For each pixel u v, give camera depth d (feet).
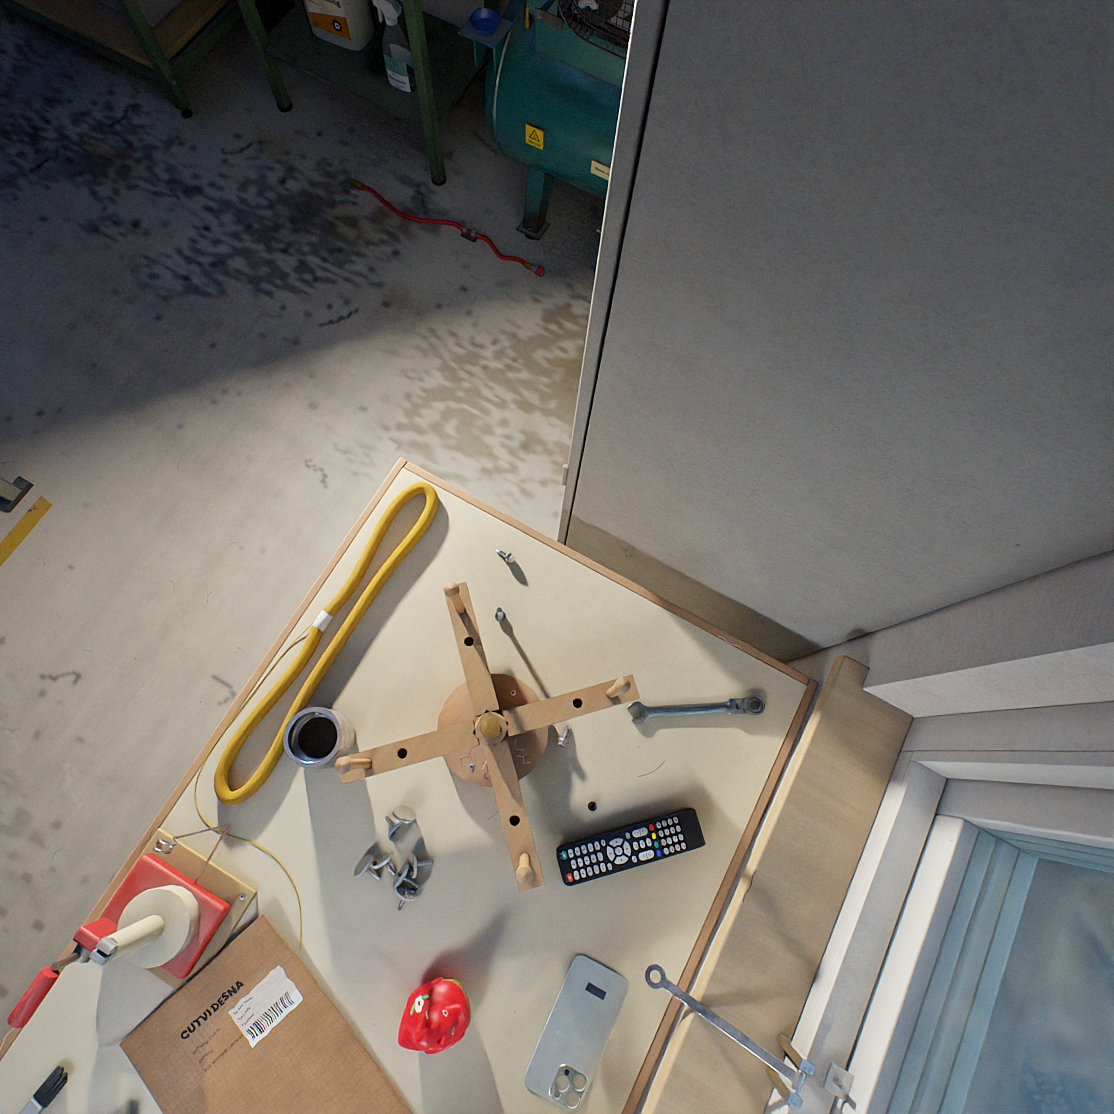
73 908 5.244
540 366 6.776
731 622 3.490
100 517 6.185
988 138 0.980
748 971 2.279
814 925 2.326
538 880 2.524
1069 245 1.051
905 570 2.153
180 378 6.627
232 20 7.505
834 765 2.485
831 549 2.281
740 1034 2.152
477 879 2.704
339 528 6.219
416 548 3.103
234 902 2.630
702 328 1.648
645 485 2.589
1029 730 1.914
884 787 2.467
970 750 2.124
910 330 1.340
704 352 1.724
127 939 2.234
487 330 6.882
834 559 2.331
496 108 5.931
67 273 6.945
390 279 7.032
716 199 1.304
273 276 7.005
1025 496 1.583
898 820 2.323
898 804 2.347
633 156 1.325
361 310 6.912
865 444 1.715
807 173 1.164
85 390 6.560
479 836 2.751
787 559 2.519
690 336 1.697
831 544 2.251
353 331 6.836
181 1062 2.480
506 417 6.598
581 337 6.888
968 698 2.135
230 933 2.602
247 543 6.152
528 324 6.916
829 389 1.606
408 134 7.612
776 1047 2.216
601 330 1.879
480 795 2.798
